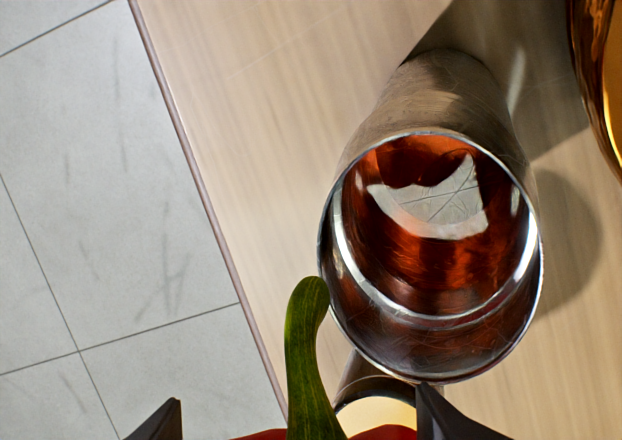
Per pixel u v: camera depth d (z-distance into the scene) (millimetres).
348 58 347
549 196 353
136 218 1338
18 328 1475
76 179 1332
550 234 360
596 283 365
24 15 1238
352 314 309
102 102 1270
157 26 357
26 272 1423
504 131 284
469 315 319
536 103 339
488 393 397
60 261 1400
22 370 1512
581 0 289
